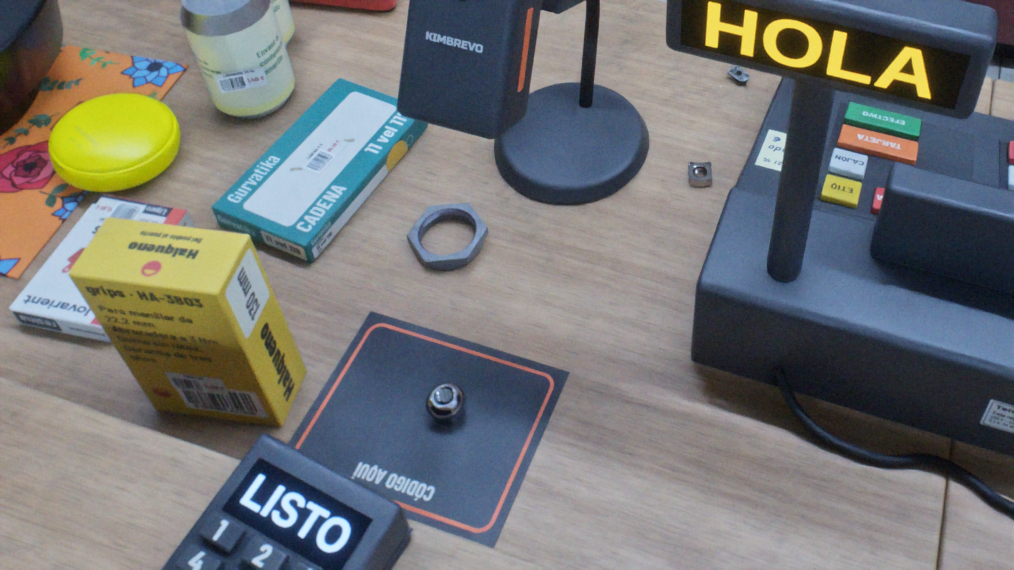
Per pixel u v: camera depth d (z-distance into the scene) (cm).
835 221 66.7
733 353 66.3
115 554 44.7
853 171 73.2
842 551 60.4
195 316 56.2
